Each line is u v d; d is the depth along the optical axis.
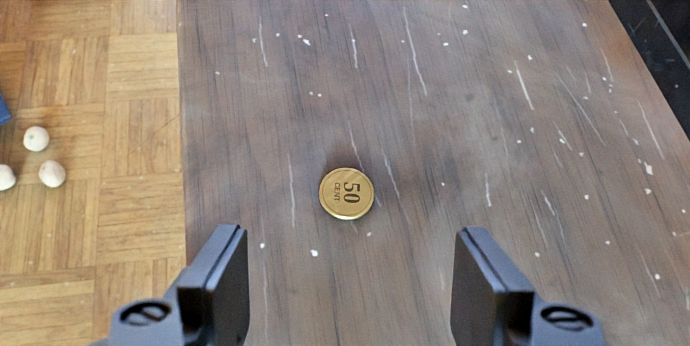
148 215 1.007
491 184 0.233
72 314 0.919
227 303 0.116
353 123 0.241
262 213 0.219
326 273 0.210
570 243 0.224
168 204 1.020
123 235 0.987
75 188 1.019
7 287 0.929
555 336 0.090
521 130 0.247
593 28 0.279
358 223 0.220
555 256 0.221
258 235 0.215
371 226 0.220
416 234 0.220
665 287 0.219
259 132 0.235
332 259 0.213
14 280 0.935
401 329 0.203
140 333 0.090
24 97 1.095
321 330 0.201
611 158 0.244
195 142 0.231
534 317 0.096
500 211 0.228
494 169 0.237
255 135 0.235
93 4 1.214
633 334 0.210
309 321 0.202
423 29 0.269
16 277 0.938
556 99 0.256
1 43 1.149
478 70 0.260
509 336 0.101
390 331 0.203
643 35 0.205
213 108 0.239
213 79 0.245
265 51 0.255
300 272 0.209
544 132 0.248
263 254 0.211
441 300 0.209
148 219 1.004
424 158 0.236
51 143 1.055
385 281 0.211
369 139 0.238
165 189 1.033
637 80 0.266
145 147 1.068
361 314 0.204
